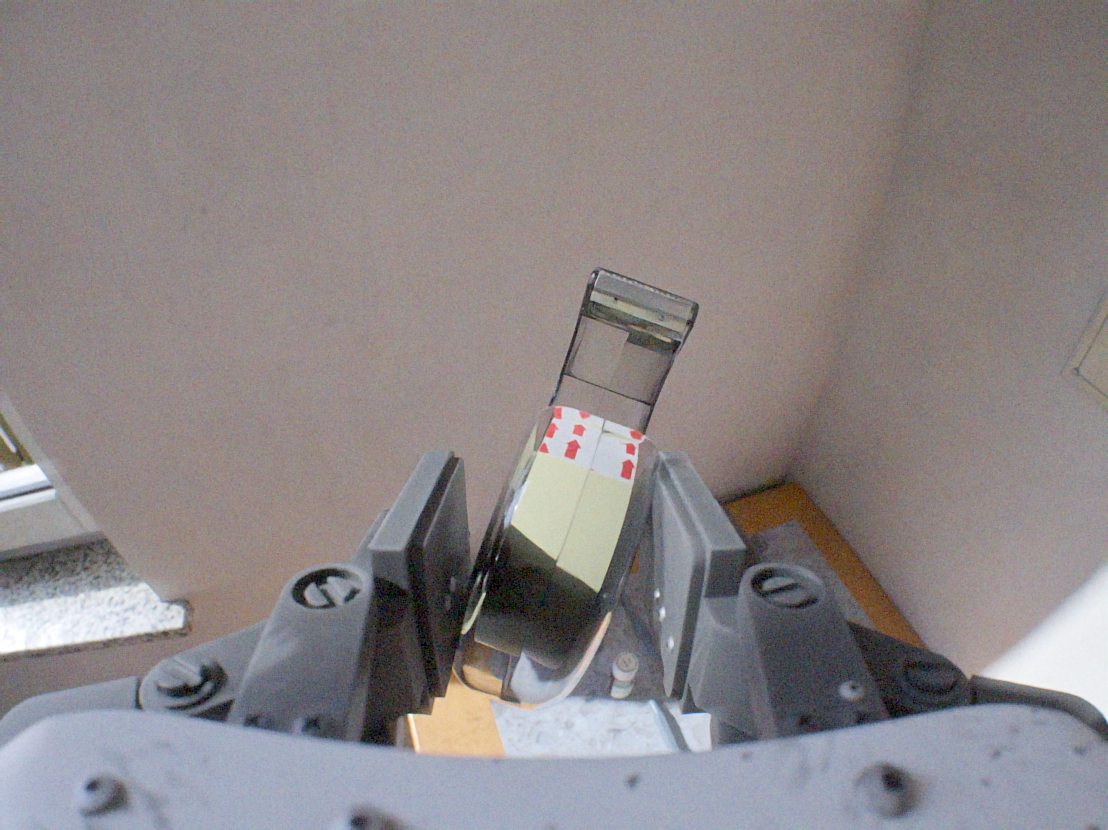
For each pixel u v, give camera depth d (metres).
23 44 0.151
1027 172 0.267
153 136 0.213
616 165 0.321
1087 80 0.202
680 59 0.283
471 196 0.305
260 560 0.438
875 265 0.437
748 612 0.058
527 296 0.364
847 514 0.543
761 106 0.319
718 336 0.448
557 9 0.245
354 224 0.291
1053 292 0.274
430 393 0.389
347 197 0.279
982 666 0.372
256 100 0.225
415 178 0.286
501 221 0.322
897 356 0.437
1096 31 0.183
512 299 0.362
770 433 0.568
